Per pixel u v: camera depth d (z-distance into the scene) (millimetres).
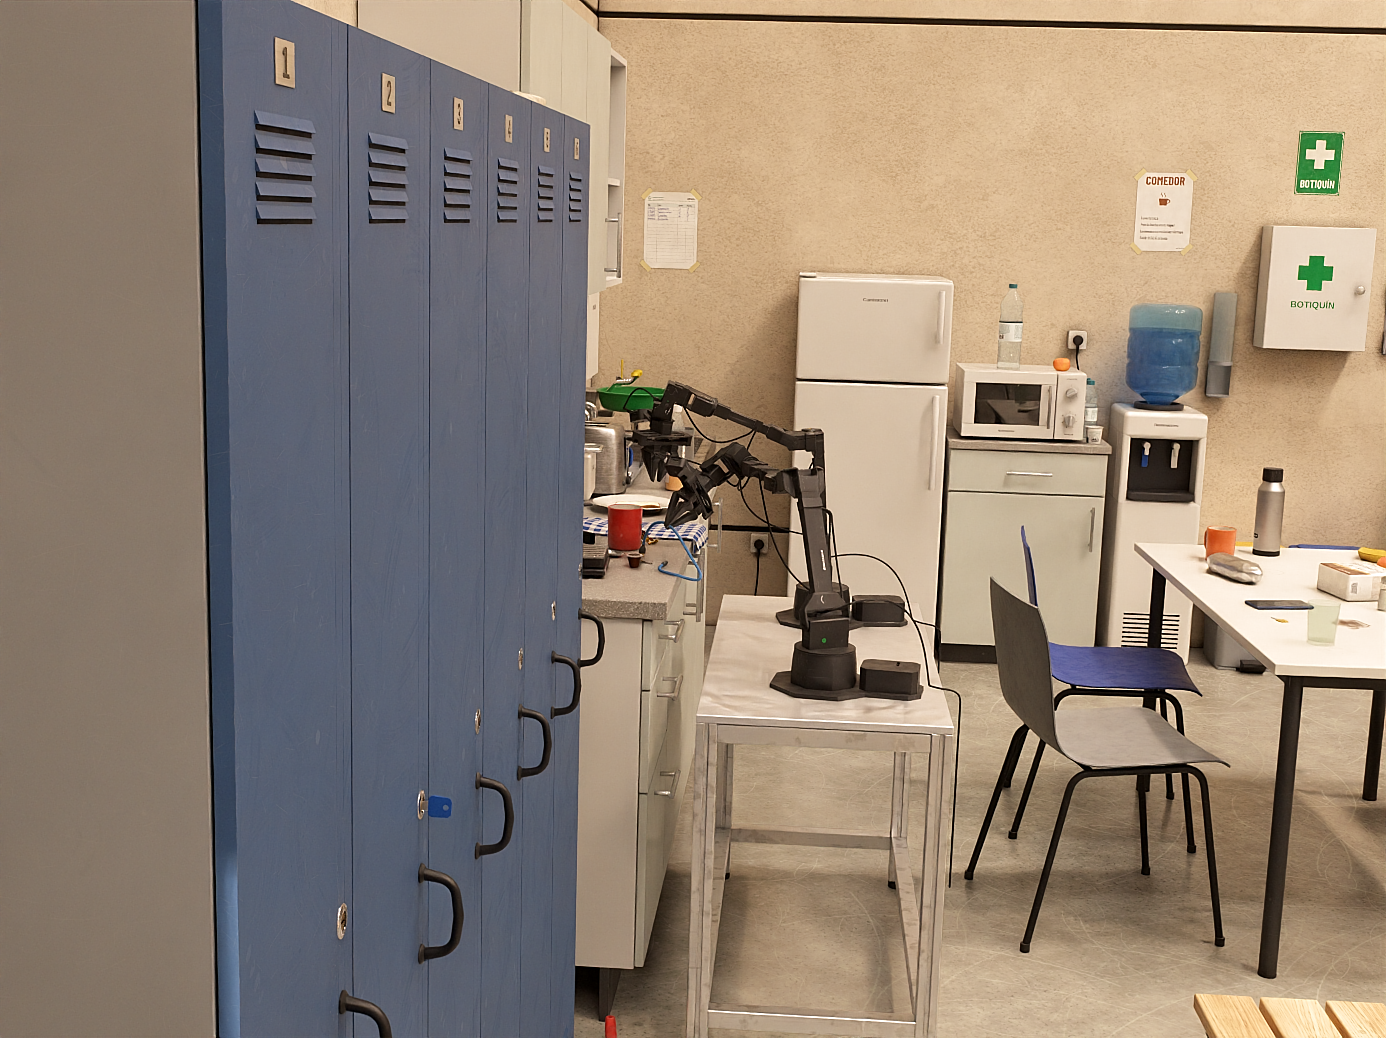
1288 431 6699
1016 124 6575
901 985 3755
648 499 4478
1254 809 4970
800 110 6625
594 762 3449
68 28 1105
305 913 1371
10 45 1109
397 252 1581
